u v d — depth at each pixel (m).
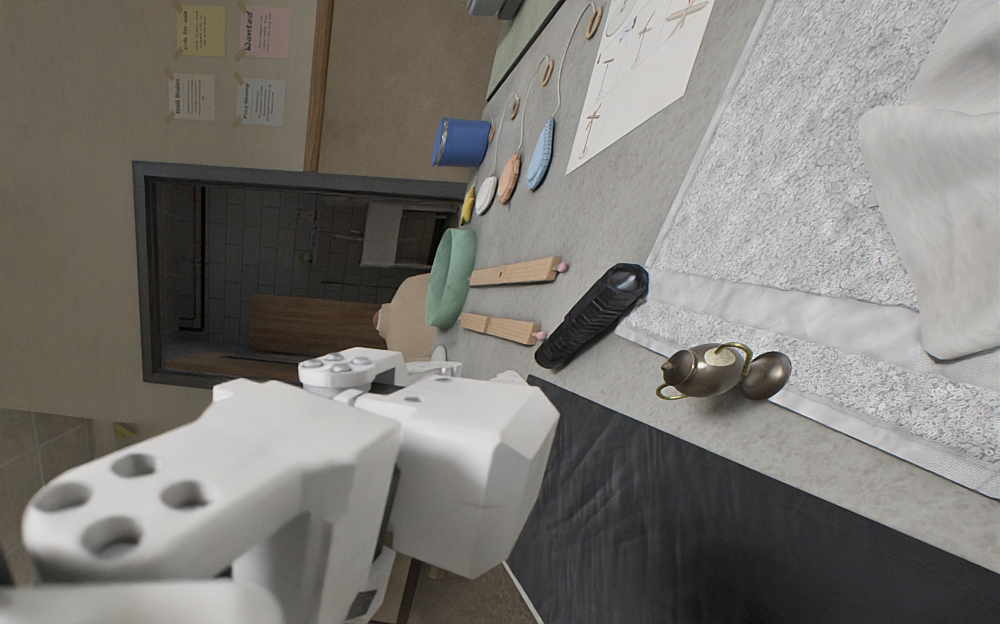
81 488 0.052
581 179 0.509
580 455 0.440
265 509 0.054
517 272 0.633
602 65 0.493
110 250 2.158
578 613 0.411
